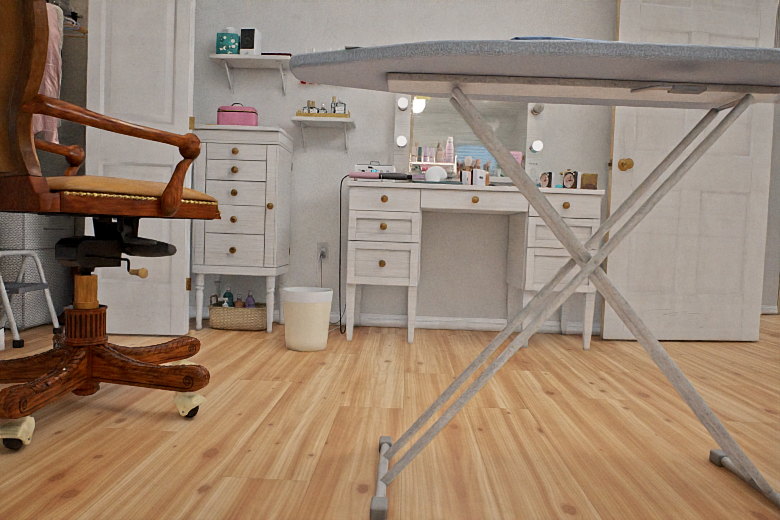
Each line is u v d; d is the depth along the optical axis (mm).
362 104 3025
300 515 1018
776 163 4172
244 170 2707
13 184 1322
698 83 1081
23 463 1182
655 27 2818
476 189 2565
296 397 1734
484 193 2577
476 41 972
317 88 3027
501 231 3039
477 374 2104
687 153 2874
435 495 1117
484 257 3048
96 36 2469
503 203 2577
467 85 1113
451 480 1188
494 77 1091
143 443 1321
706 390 1981
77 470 1161
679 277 2905
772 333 3319
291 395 1753
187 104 2516
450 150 2855
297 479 1166
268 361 2186
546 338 2904
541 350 2591
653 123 2846
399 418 1574
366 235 2601
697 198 2893
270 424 1487
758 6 2883
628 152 2836
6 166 1330
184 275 2556
